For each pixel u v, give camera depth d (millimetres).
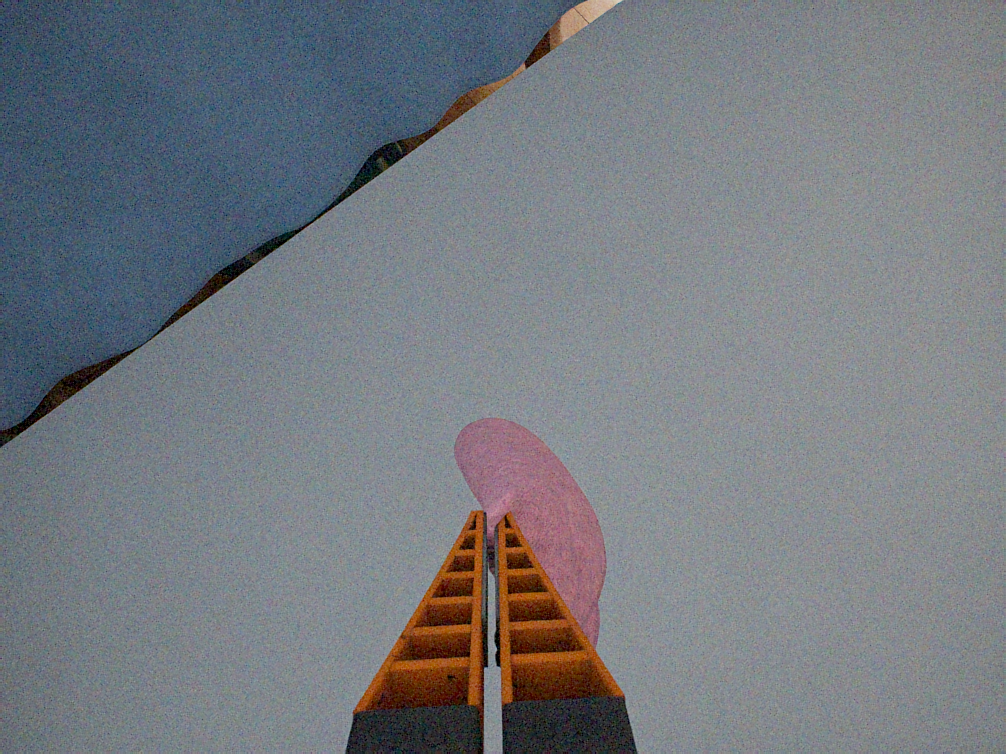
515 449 266
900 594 599
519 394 691
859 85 714
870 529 615
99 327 701
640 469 656
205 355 753
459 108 1661
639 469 657
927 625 591
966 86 697
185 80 527
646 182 724
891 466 624
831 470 631
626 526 646
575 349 693
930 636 588
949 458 619
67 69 471
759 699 596
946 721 572
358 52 628
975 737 566
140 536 715
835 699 588
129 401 754
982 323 642
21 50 443
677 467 652
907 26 722
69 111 500
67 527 730
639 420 667
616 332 691
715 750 592
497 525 174
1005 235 657
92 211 595
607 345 689
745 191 706
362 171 982
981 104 691
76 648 697
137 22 469
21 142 503
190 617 687
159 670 680
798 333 664
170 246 693
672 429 661
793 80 727
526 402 688
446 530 670
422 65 691
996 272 650
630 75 757
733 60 742
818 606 606
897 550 608
